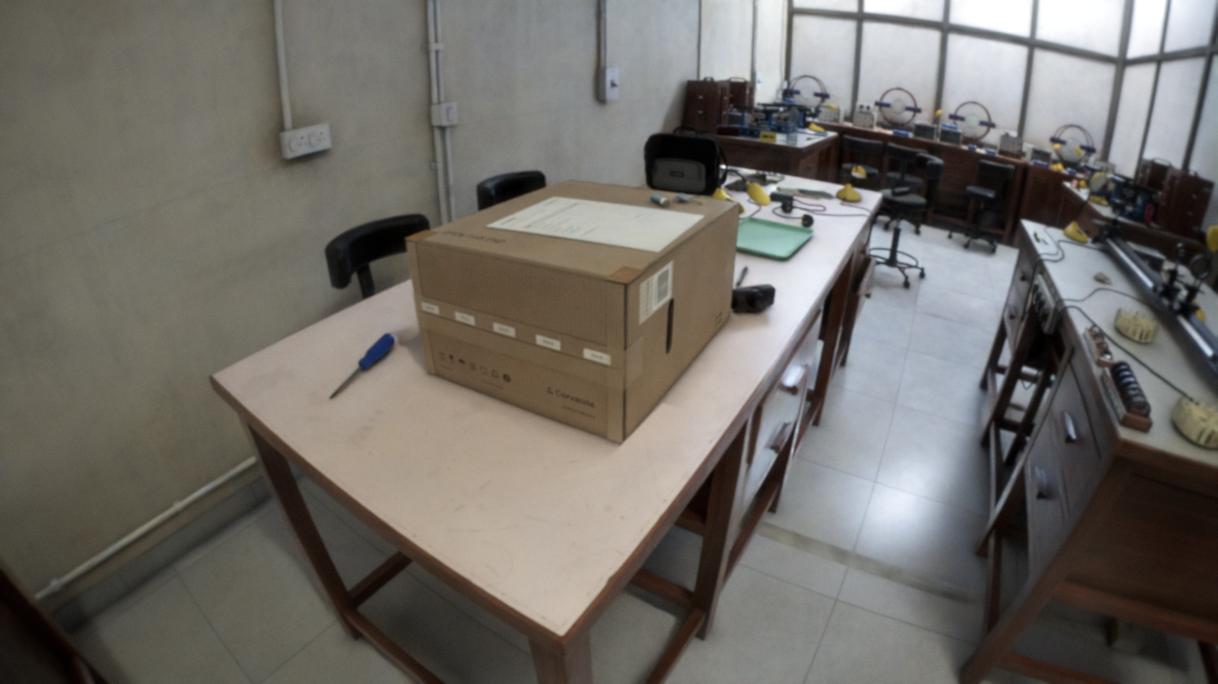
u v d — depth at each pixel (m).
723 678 1.260
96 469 1.181
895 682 1.188
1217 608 0.713
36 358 0.987
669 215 0.924
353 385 0.902
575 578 0.571
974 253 4.402
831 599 1.465
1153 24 2.971
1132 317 1.101
